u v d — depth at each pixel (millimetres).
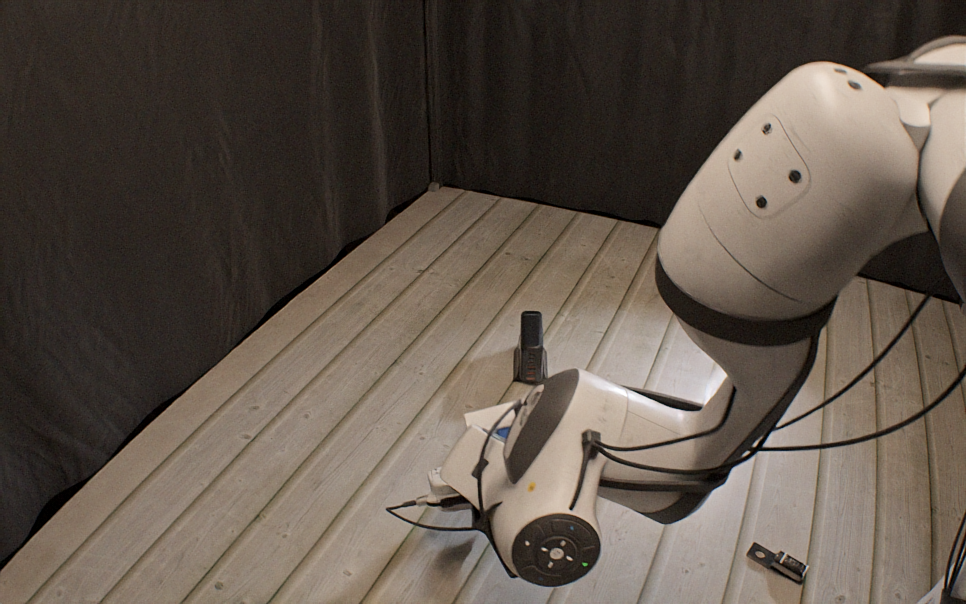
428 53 1398
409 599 694
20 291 661
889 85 322
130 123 770
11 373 678
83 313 774
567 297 1194
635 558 736
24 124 612
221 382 1001
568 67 1317
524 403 579
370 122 1288
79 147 709
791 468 839
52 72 633
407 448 891
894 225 314
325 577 715
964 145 240
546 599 694
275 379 1009
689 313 372
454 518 792
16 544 692
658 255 392
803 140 289
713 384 991
